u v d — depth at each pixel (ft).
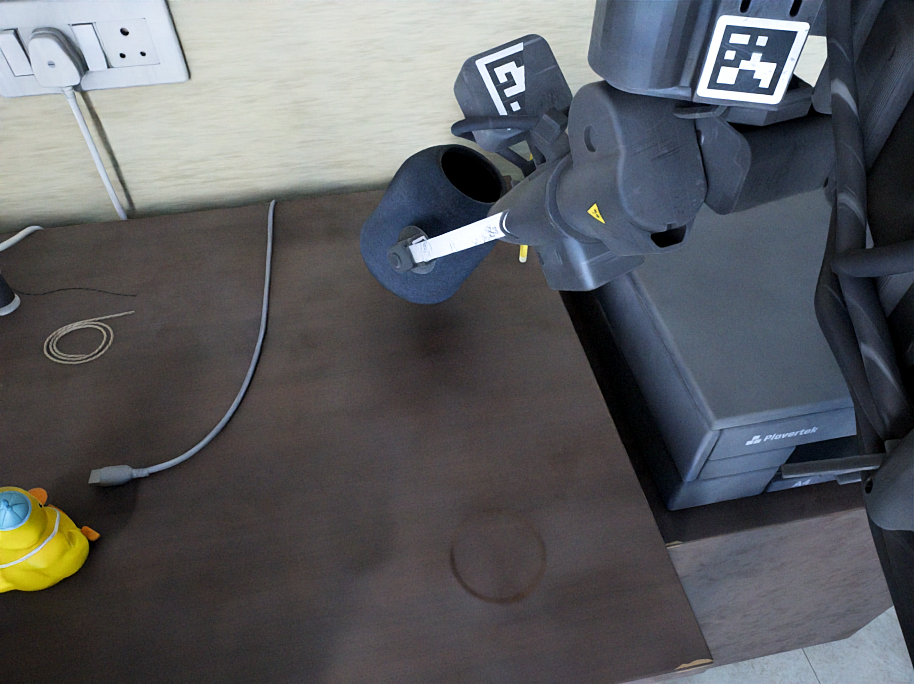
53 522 1.546
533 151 1.217
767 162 0.888
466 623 1.538
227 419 1.885
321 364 2.028
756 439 1.891
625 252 1.035
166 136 2.417
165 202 2.616
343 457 1.820
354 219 2.471
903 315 0.528
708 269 2.159
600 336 2.534
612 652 1.499
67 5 2.024
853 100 0.617
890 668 3.775
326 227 2.441
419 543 1.662
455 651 1.499
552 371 2.013
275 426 1.884
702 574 2.397
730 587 2.579
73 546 1.540
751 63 0.800
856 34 0.719
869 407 0.504
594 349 2.626
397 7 2.238
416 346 2.075
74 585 1.593
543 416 1.908
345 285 2.248
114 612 1.553
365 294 2.221
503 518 1.706
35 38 2.016
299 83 2.366
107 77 2.201
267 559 1.635
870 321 0.512
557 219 1.132
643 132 0.920
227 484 1.766
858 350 0.534
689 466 1.959
